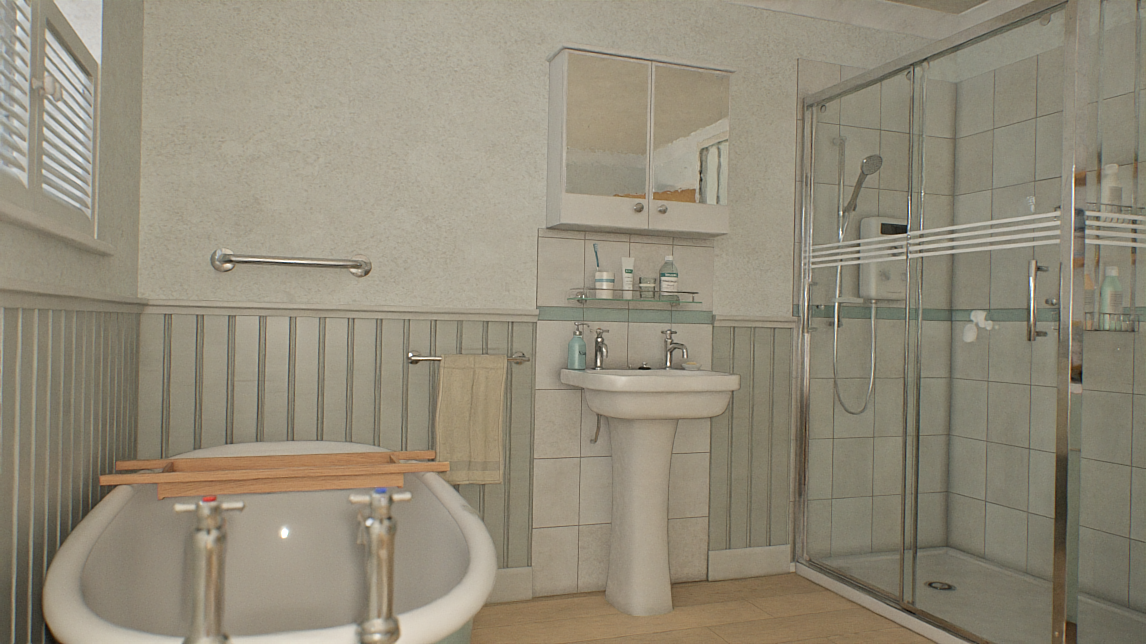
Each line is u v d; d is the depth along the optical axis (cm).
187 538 217.3
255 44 258.2
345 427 267.1
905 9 337.1
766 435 322.1
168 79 249.7
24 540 135.6
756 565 320.0
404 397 273.6
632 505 278.5
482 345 283.0
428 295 277.4
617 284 300.4
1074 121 214.6
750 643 252.7
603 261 298.4
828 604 290.2
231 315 255.0
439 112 278.3
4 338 123.6
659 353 306.5
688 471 311.0
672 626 265.6
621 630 261.2
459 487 280.1
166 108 249.6
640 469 277.3
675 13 308.8
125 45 219.7
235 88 256.3
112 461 207.0
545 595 291.6
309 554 242.1
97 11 190.5
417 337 274.9
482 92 283.4
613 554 288.2
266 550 239.0
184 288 251.6
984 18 337.9
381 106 271.7
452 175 280.0
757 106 321.4
